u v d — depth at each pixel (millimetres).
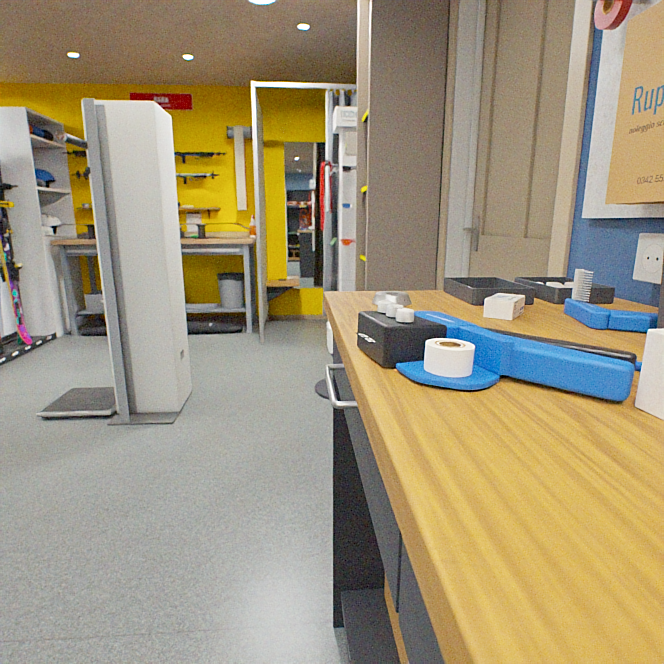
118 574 1350
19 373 3158
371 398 383
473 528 219
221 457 2040
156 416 2440
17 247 3912
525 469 272
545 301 861
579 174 1025
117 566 1382
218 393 2806
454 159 1872
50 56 3515
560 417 345
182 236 4534
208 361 3452
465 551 204
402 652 935
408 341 454
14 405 2602
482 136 1806
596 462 280
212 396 2757
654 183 689
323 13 2823
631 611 171
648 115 697
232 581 1329
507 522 224
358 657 968
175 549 1459
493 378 409
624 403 372
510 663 151
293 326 4624
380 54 1825
